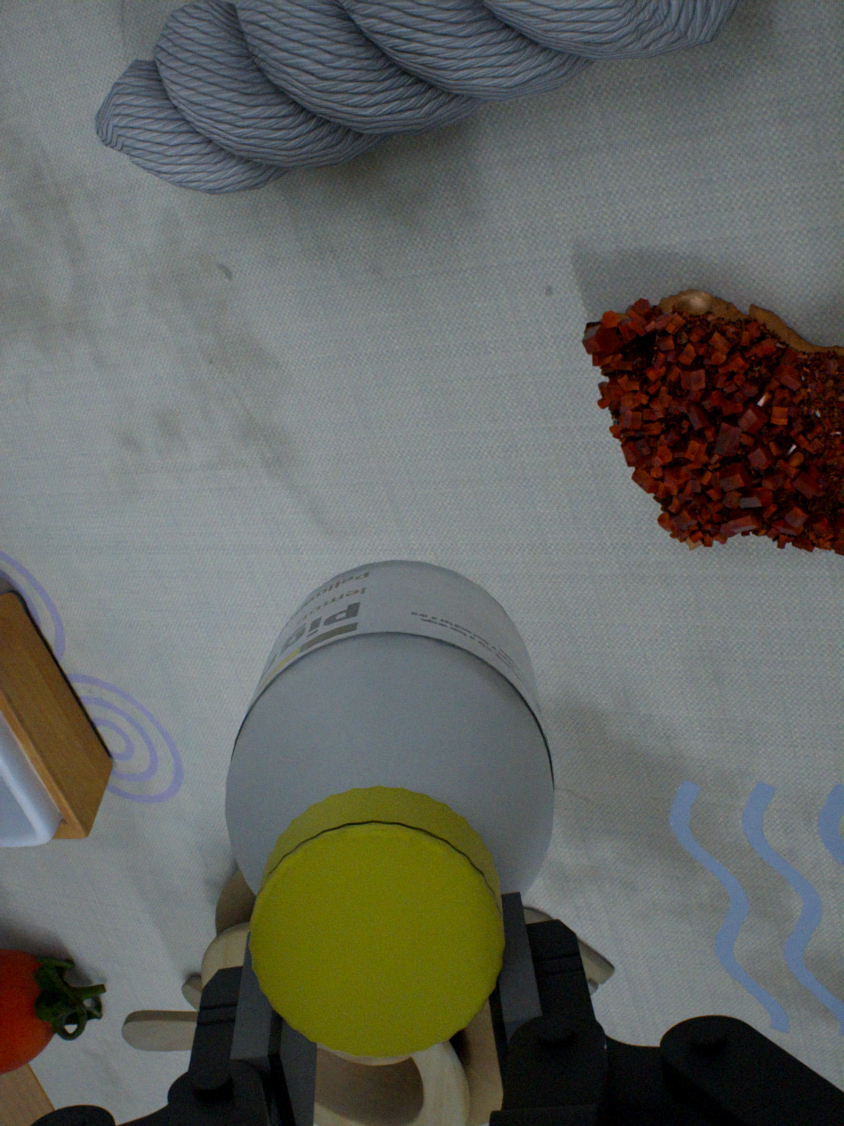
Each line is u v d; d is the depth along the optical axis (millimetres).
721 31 336
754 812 447
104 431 513
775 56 332
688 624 426
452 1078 536
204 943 646
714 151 352
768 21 329
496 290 403
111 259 471
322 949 208
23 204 479
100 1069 765
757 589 408
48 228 479
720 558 409
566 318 396
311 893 206
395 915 207
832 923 454
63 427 523
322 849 205
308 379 454
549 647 457
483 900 206
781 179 347
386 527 467
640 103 355
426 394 433
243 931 555
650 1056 197
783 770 434
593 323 378
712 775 449
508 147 380
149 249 461
